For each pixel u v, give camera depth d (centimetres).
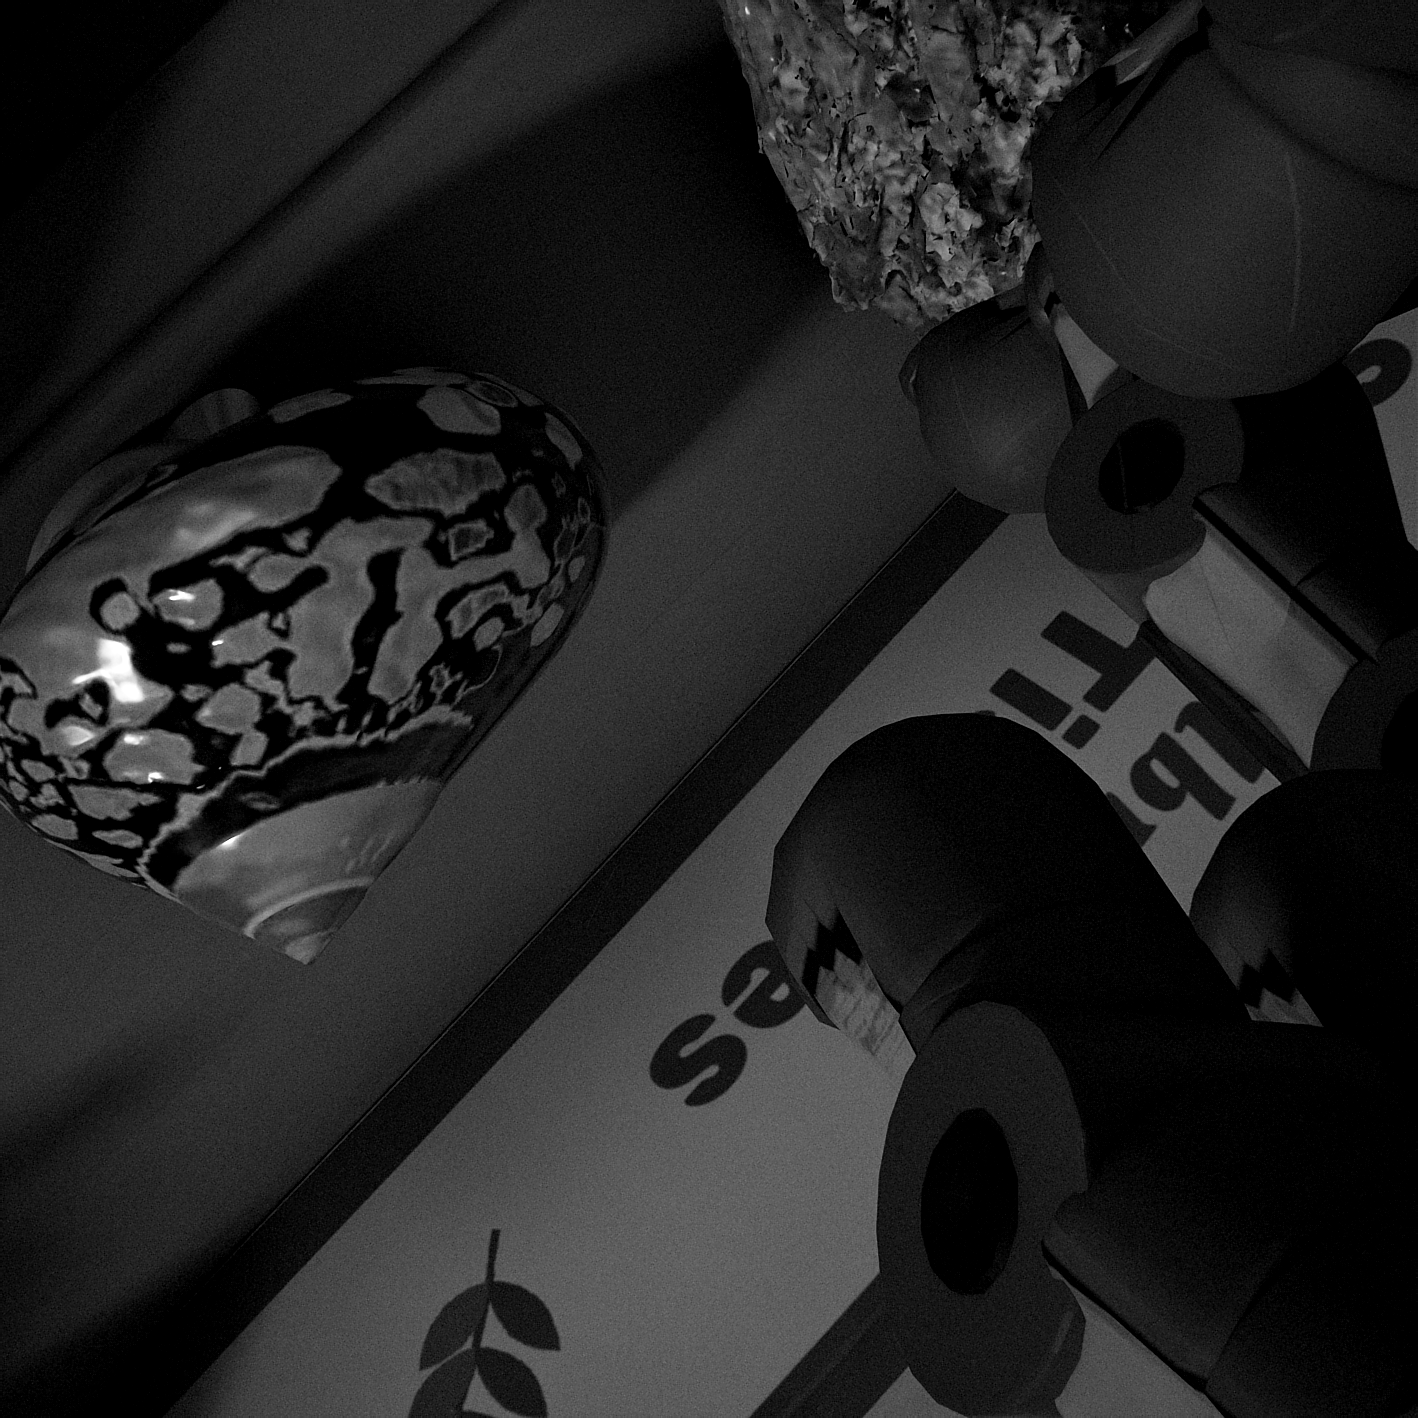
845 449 35.8
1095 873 11.8
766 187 32.5
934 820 12.1
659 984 34.9
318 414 26.0
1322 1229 9.4
